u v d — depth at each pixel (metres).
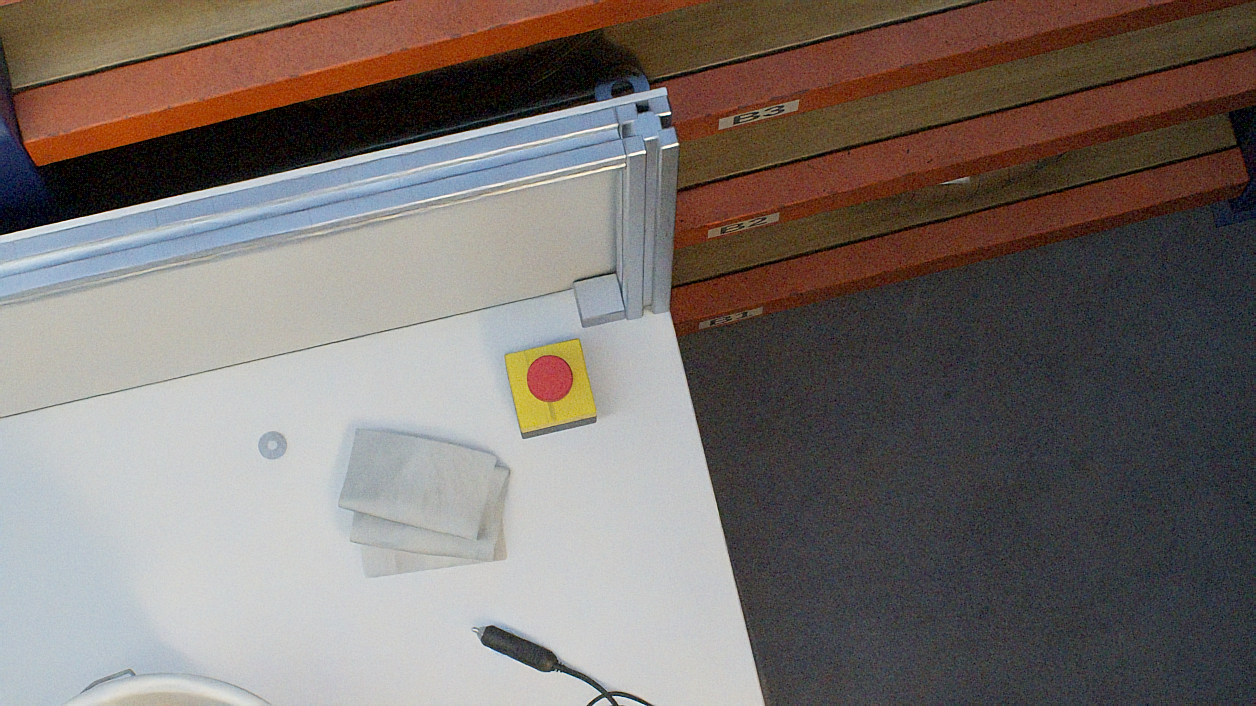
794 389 4.053
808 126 3.535
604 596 3.264
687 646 3.254
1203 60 3.558
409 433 3.294
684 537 3.274
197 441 3.293
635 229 2.979
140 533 3.276
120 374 3.242
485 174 2.745
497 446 3.291
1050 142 3.541
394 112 3.107
